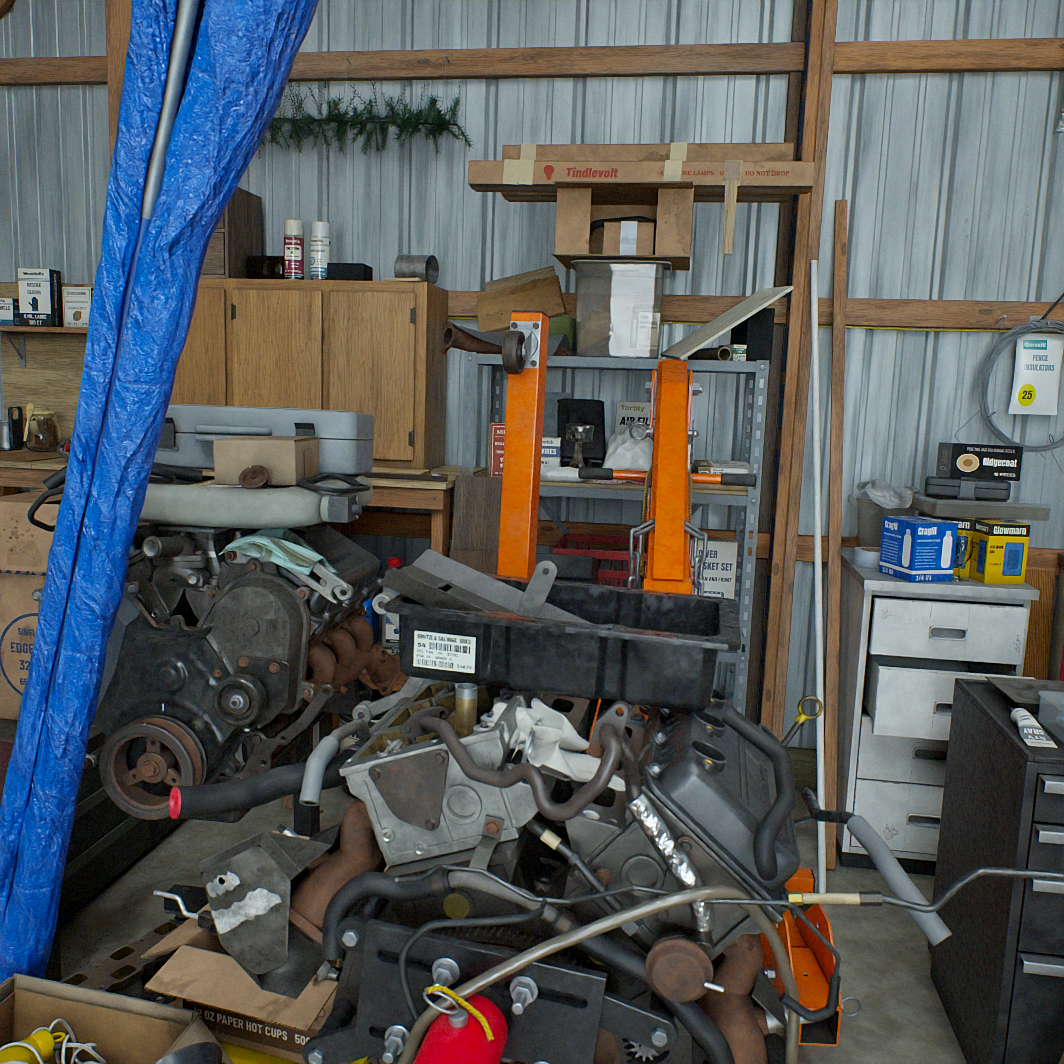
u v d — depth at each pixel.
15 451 3.526
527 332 2.100
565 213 2.920
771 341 3.041
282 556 1.615
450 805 1.125
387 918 1.127
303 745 2.065
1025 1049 1.921
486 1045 0.931
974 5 3.138
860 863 2.980
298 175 3.565
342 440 1.903
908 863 2.957
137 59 1.239
